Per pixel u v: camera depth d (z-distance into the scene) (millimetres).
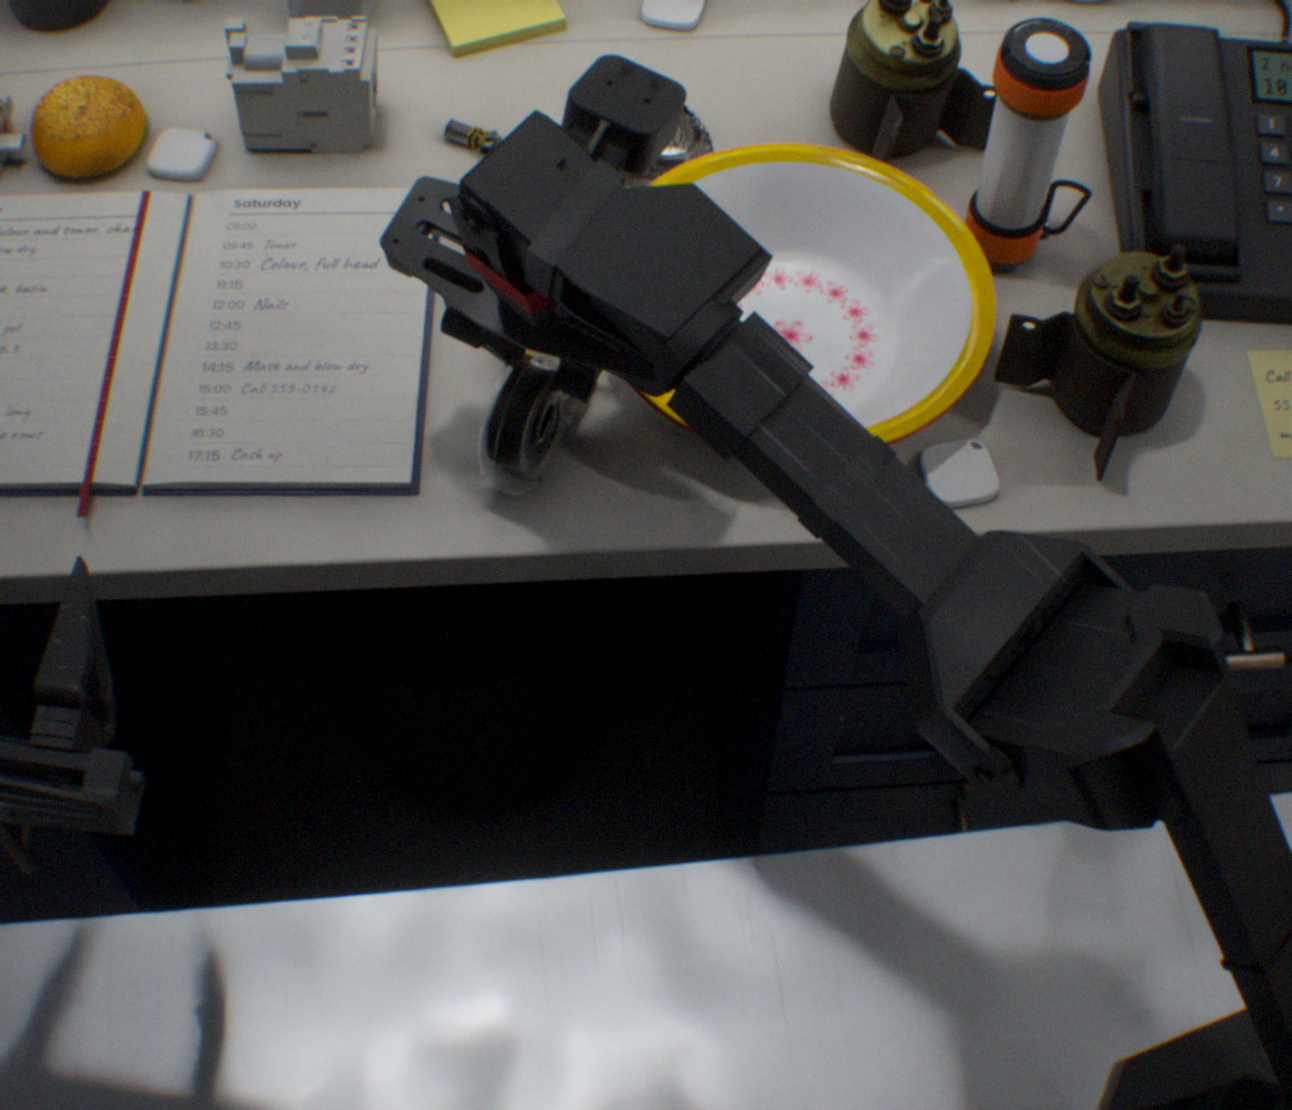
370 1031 962
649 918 1000
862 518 704
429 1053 957
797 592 1015
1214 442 977
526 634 1764
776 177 1019
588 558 938
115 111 1051
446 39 1126
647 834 1661
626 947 991
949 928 1000
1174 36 1022
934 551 708
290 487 945
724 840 1646
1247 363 1006
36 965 975
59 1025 958
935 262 993
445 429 970
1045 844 1028
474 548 932
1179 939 998
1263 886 705
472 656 1750
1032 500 954
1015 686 701
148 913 994
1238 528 955
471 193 707
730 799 1552
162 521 936
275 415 962
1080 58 903
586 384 852
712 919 1001
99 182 1062
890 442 916
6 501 941
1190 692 671
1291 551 1005
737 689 1429
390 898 1003
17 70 1114
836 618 1036
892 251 1012
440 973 981
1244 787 686
